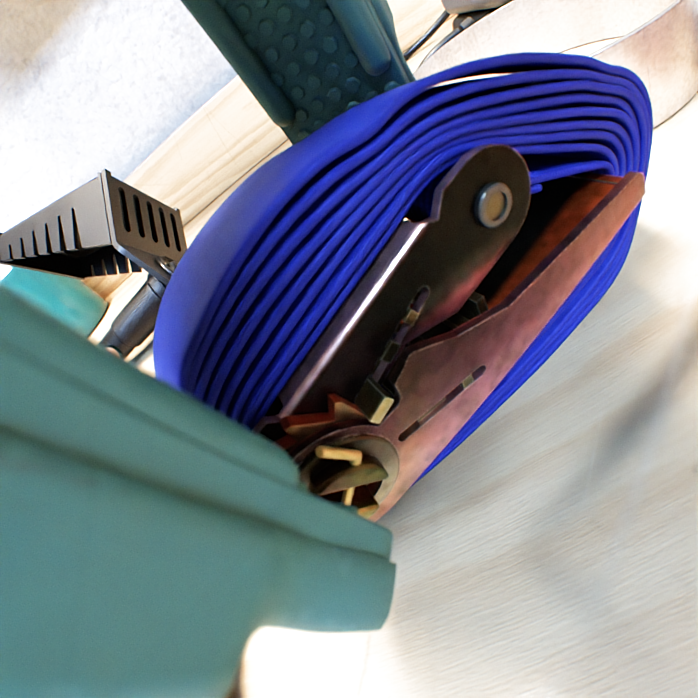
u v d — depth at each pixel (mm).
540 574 64
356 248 55
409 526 84
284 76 70
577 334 86
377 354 60
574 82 54
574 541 64
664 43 90
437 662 65
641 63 93
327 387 59
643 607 53
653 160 100
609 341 81
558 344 85
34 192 375
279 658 82
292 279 54
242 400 58
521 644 60
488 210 55
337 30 62
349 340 57
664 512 58
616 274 82
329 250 52
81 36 301
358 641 75
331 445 58
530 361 83
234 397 59
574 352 84
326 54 65
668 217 88
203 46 326
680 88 99
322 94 72
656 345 74
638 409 69
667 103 101
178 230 256
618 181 65
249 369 59
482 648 62
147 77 333
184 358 51
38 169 362
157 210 237
